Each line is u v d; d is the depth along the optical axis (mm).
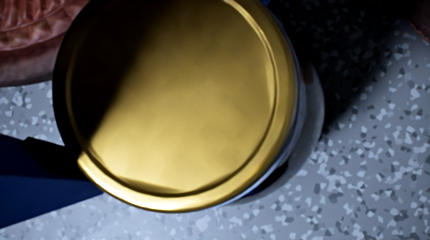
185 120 116
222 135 115
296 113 123
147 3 116
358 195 258
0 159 99
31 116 274
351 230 259
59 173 118
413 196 256
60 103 118
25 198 108
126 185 117
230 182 114
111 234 270
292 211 261
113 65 117
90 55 118
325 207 260
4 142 109
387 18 257
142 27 116
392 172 257
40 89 274
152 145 116
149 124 116
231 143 115
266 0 141
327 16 259
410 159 256
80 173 126
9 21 178
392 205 257
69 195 126
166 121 116
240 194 120
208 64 115
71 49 118
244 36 114
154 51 116
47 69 175
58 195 121
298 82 123
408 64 256
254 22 114
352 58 258
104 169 117
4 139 110
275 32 113
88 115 118
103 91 117
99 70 117
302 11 260
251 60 114
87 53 118
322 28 260
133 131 117
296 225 261
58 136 273
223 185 114
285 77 113
